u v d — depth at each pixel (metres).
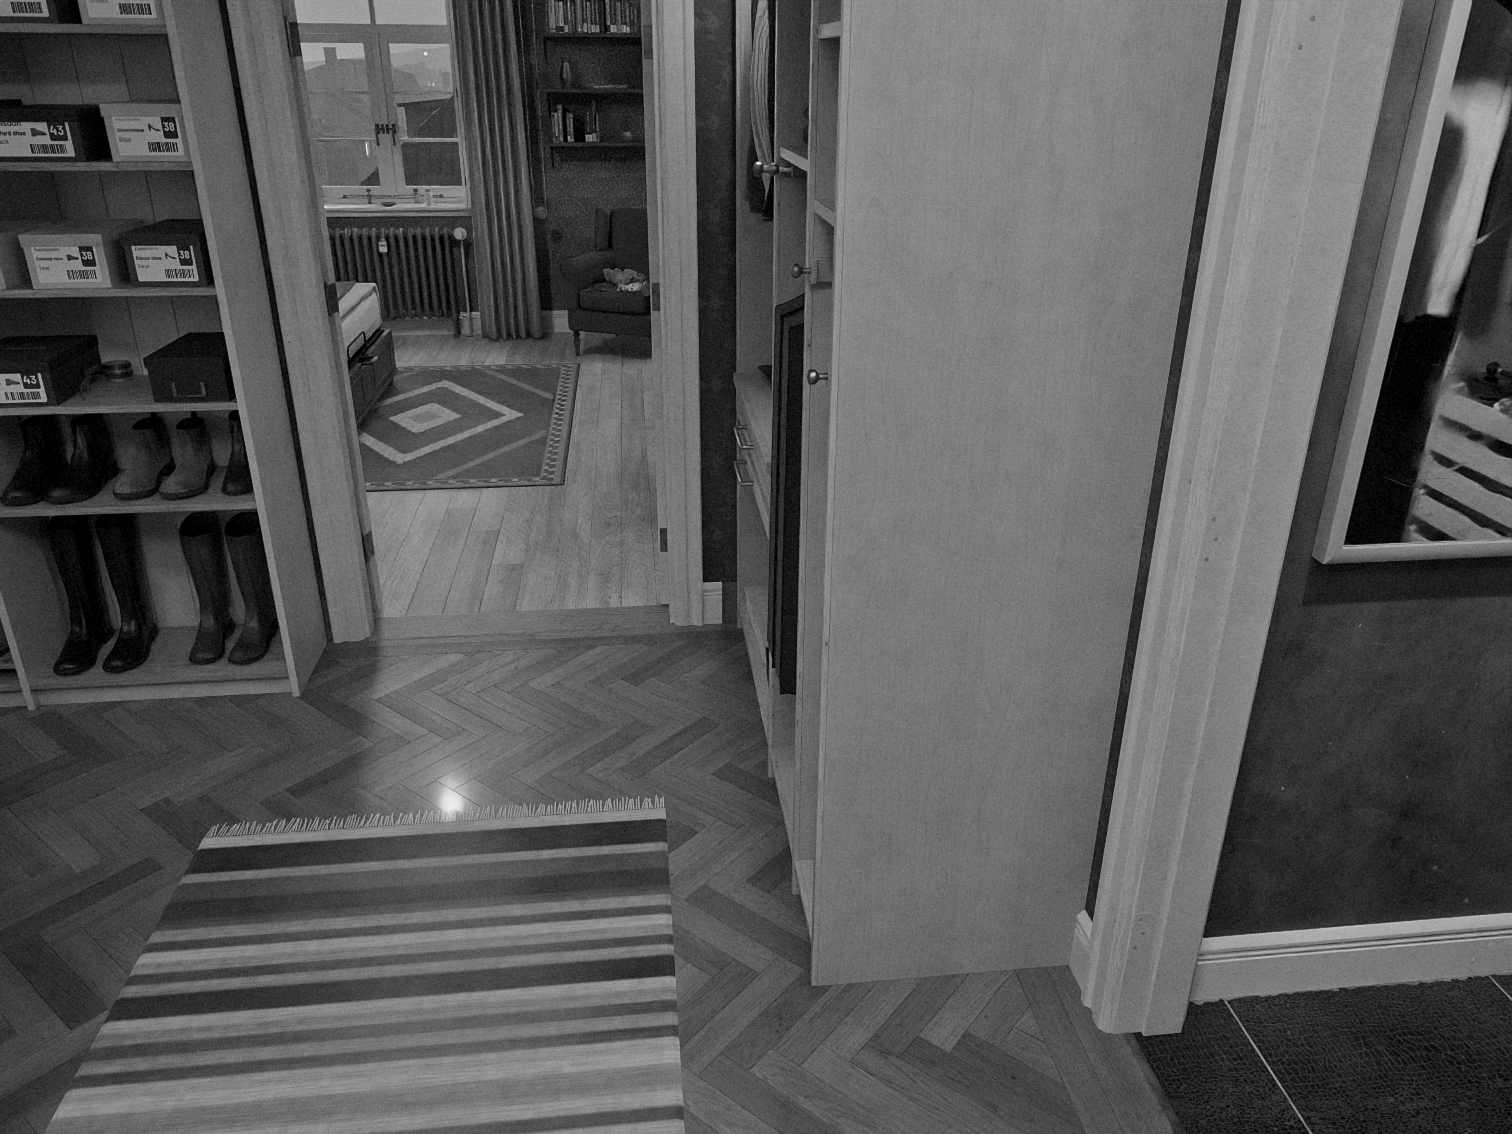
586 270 7.235
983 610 2.028
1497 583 2.005
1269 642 1.998
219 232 2.886
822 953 2.313
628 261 7.570
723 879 2.652
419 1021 2.246
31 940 2.451
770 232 3.313
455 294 7.773
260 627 3.466
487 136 7.208
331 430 3.447
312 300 3.290
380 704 3.363
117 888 2.607
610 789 2.978
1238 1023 2.264
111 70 2.972
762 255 3.338
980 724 2.128
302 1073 2.128
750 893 2.608
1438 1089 2.121
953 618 2.027
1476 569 1.987
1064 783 2.209
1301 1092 2.112
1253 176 1.583
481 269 7.627
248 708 3.336
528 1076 2.126
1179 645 1.883
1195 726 1.949
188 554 3.393
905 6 1.608
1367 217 1.703
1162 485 1.924
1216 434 1.733
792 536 2.287
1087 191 1.746
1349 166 1.572
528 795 2.950
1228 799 2.010
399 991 2.318
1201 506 1.781
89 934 2.469
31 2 2.622
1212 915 2.250
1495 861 2.282
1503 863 2.287
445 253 7.609
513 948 2.433
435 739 3.191
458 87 7.229
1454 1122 2.054
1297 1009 2.298
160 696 3.380
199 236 2.870
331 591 3.642
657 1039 2.209
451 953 2.418
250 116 3.058
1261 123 1.557
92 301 3.198
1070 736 2.164
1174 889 2.082
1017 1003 2.307
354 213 7.573
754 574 3.759
